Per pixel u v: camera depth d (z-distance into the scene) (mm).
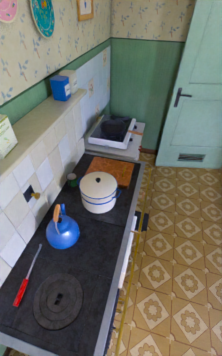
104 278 909
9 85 847
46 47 1043
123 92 2438
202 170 2730
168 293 1613
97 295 858
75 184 1319
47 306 829
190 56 1768
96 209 1138
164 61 2080
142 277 1701
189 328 1446
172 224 2091
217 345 1378
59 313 811
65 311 815
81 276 914
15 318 795
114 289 875
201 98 2038
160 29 1899
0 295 854
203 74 1884
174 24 1844
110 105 2611
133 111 2581
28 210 966
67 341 745
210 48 1727
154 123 2621
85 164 1502
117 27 1983
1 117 690
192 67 1833
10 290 869
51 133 1028
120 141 1705
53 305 831
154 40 1975
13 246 905
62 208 1068
